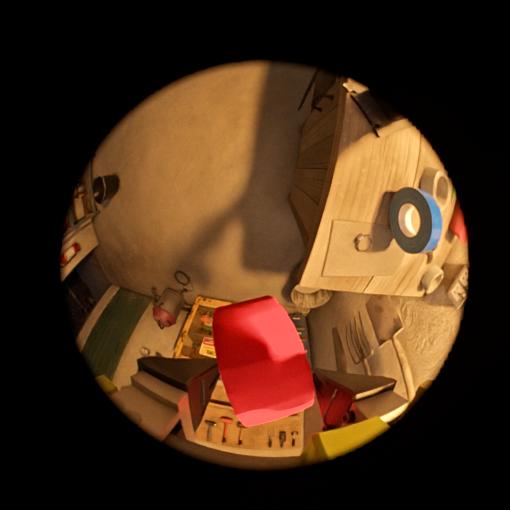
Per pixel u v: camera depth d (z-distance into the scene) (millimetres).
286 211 1138
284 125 727
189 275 1624
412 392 211
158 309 1441
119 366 1017
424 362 263
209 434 749
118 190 958
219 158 897
